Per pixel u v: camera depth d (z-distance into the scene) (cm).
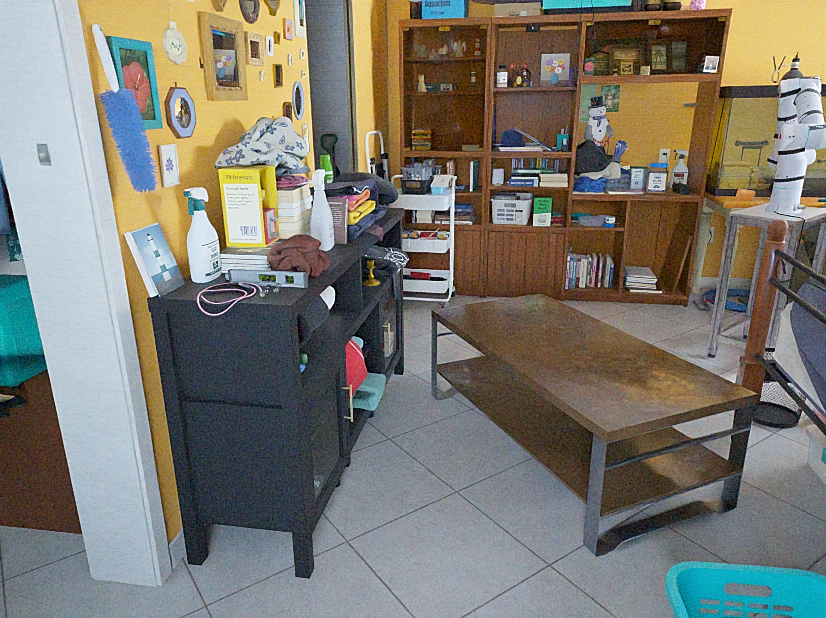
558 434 230.1
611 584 181.3
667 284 436.0
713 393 199.9
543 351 233.6
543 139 443.6
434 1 398.4
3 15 134.5
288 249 179.6
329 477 203.9
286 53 257.1
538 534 201.8
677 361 224.2
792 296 210.3
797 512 212.8
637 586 180.6
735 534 202.0
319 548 196.1
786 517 210.2
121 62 153.0
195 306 160.4
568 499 219.3
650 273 436.9
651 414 186.7
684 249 413.6
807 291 213.1
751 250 449.3
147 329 170.1
